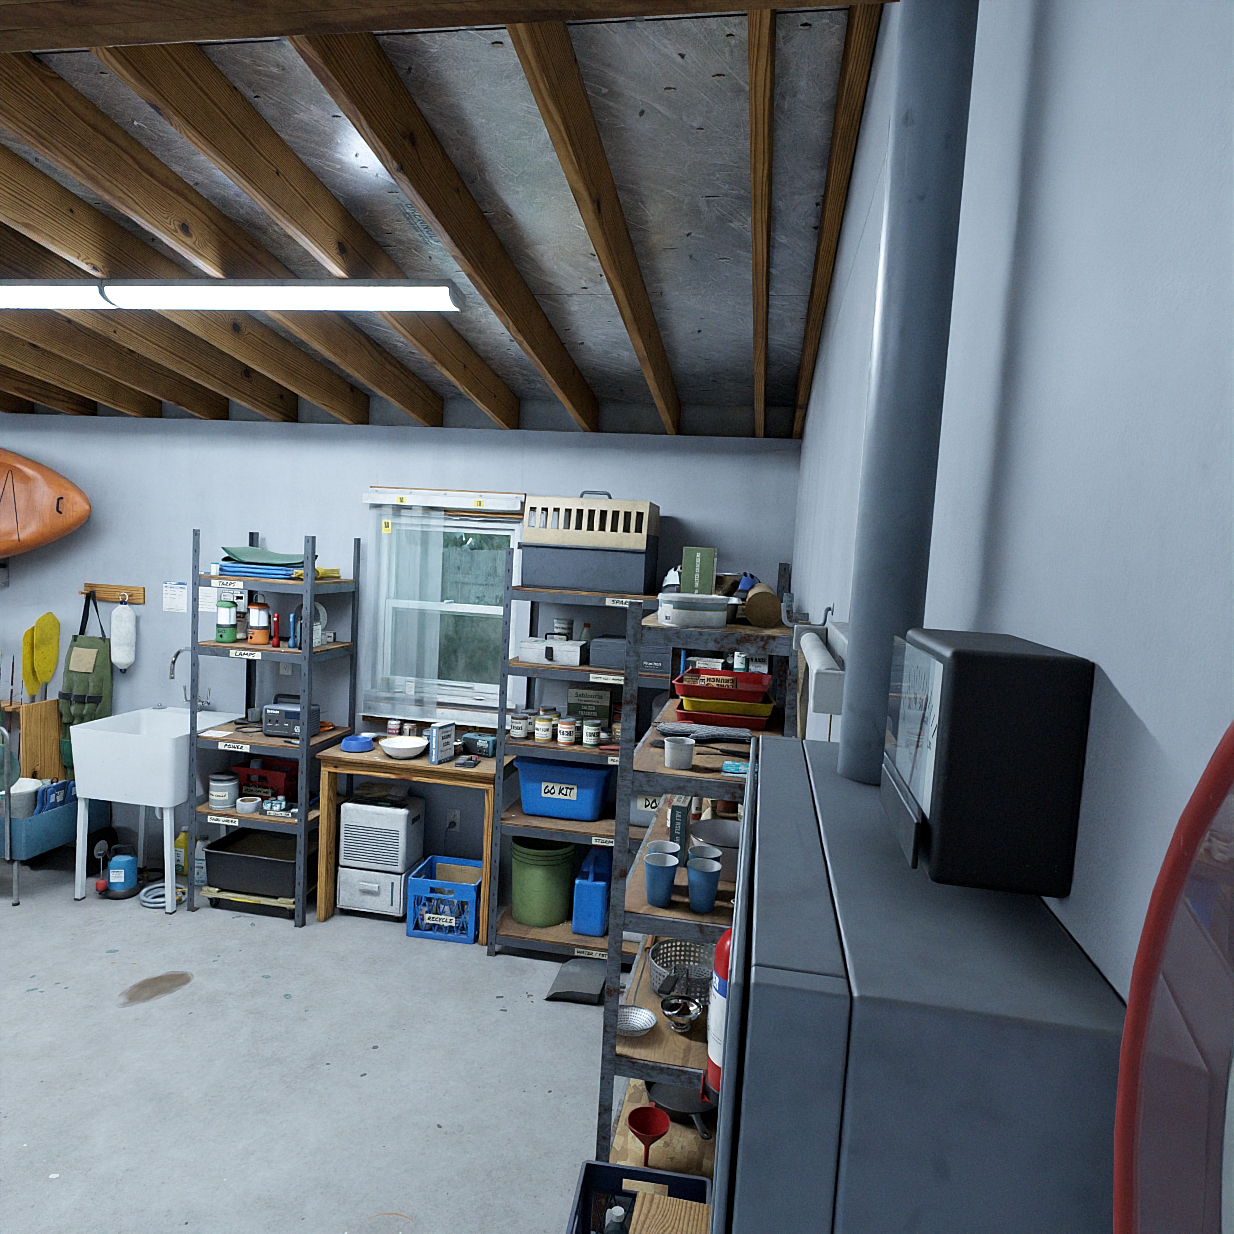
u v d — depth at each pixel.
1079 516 0.324
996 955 0.281
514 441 4.062
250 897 3.971
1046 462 0.368
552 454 4.033
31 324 3.264
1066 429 0.345
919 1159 0.249
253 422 4.304
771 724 2.858
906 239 0.466
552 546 3.551
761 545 3.885
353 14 0.925
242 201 2.427
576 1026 3.222
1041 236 0.399
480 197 2.301
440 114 1.951
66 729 4.527
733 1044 0.258
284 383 3.587
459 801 4.252
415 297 2.444
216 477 4.365
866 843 0.386
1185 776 0.231
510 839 4.217
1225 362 0.226
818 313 2.449
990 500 0.457
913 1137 0.248
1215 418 0.229
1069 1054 0.239
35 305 2.731
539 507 3.582
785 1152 0.256
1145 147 0.287
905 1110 0.248
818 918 0.302
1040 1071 0.240
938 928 0.299
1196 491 0.236
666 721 2.807
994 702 0.303
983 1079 0.244
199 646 3.886
